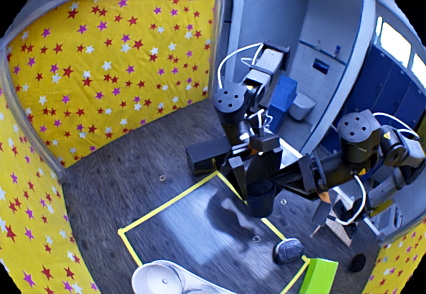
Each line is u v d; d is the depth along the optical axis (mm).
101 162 597
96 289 262
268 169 368
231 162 307
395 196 1056
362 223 450
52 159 441
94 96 490
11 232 81
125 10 341
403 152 134
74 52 322
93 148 623
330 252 394
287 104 1302
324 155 1937
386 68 716
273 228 475
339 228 445
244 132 342
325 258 381
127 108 639
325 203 217
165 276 347
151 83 642
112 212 468
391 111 875
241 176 313
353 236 402
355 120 170
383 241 326
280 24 1323
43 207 281
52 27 188
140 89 624
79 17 244
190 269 380
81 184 516
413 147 134
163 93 723
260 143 266
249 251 425
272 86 524
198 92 874
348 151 182
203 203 528
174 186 562
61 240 283
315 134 1041
